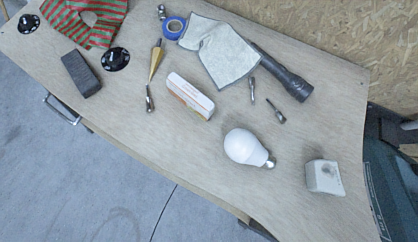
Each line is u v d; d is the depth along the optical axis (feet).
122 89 1.710
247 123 1.608
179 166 1.411
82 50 1.891
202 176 1.379
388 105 2.079
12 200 3.370
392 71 1.812
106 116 1.579
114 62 1.781
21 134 3.811
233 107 1.674
